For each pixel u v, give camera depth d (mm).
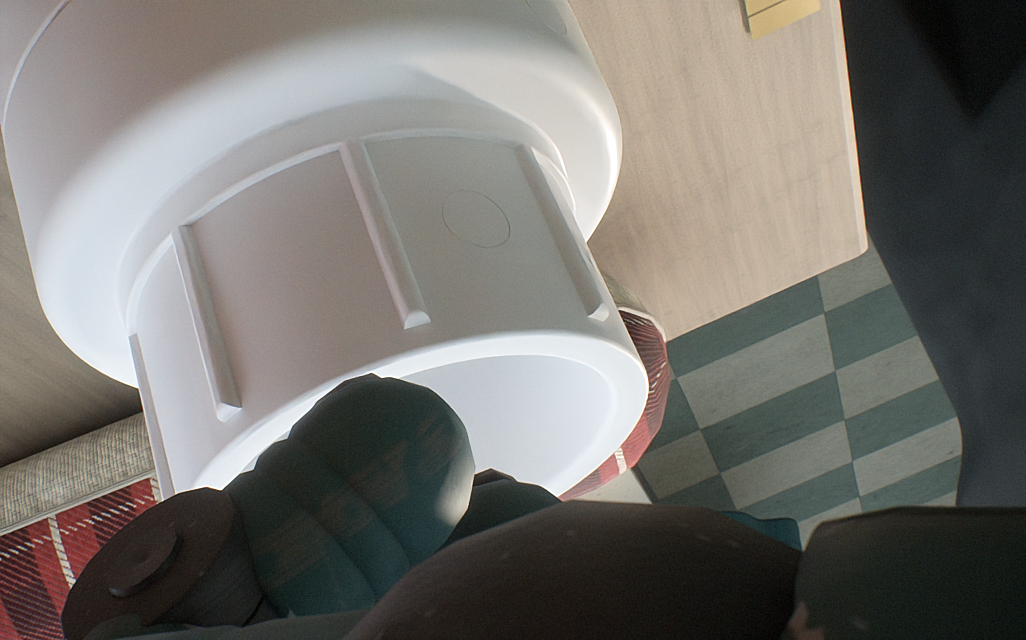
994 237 1095
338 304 152
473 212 160
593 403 182
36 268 176
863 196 1253
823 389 3063
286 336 152
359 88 162
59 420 410
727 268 460
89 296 179
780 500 3599
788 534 2040
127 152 160
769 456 3306
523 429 195
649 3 335
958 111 1122
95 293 179
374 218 155
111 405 412
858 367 3021
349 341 149
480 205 161
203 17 160
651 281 451
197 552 94
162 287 168
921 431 3493
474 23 163
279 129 163
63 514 390
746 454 3248
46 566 387
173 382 164
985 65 1132
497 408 198
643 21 340
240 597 93
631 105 368
